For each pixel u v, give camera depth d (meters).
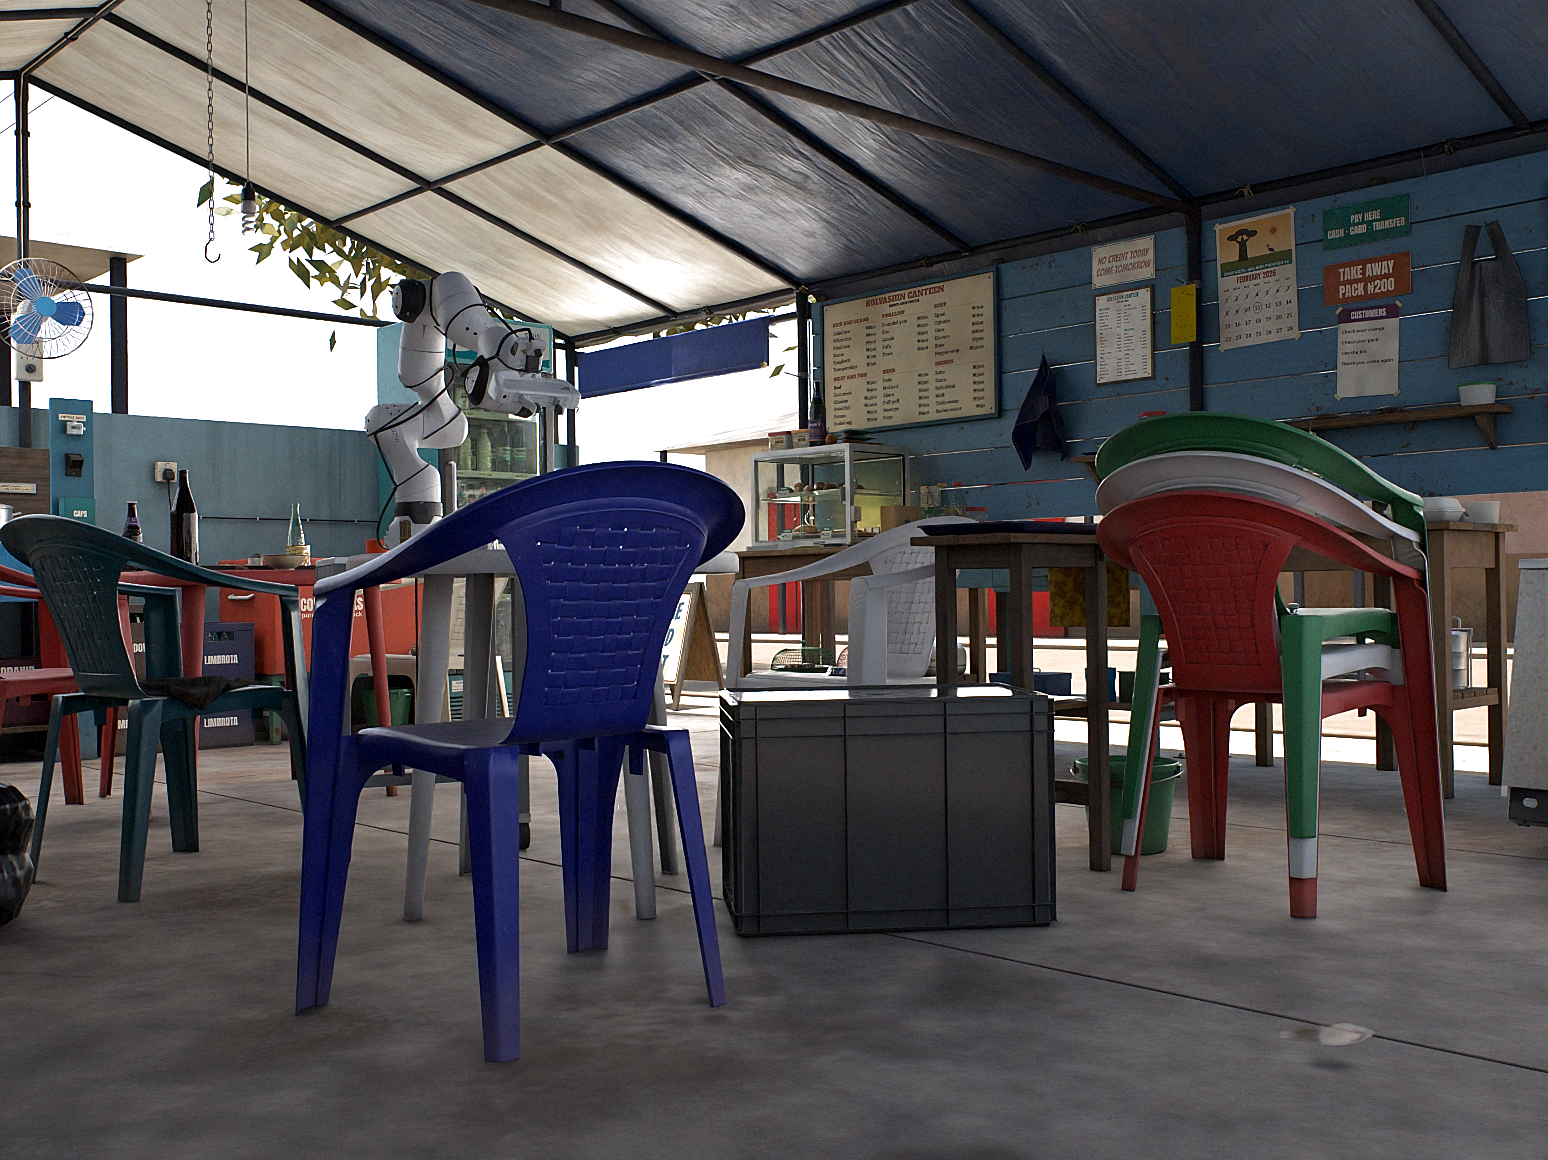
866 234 6.327
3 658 6.144
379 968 2.558
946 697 2.788
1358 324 5.091
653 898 2.931
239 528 7.074
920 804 2.783
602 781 2.656
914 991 2.365
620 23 5.132
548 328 7.445
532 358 3.283
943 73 4.989
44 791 3.385
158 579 4.323
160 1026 2.229
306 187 6.954
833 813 2.766
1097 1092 1.880
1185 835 3.806
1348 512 2.919
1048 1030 2.146
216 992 2.417
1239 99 4.727
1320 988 2.349
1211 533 2.944
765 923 2.753
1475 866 3.337
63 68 6.275
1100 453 3.148
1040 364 5.981
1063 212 5.796
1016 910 2.801
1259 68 4.545
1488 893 3.047
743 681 3.722
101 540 3.163
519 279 7.522
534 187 6.462
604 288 7.488
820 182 5.931
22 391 6.376
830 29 4.884
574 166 6.244
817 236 6.401
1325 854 3.511
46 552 3.263
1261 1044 2.067
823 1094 1.887
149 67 6.085
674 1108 1.843
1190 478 2.963
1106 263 5.813
